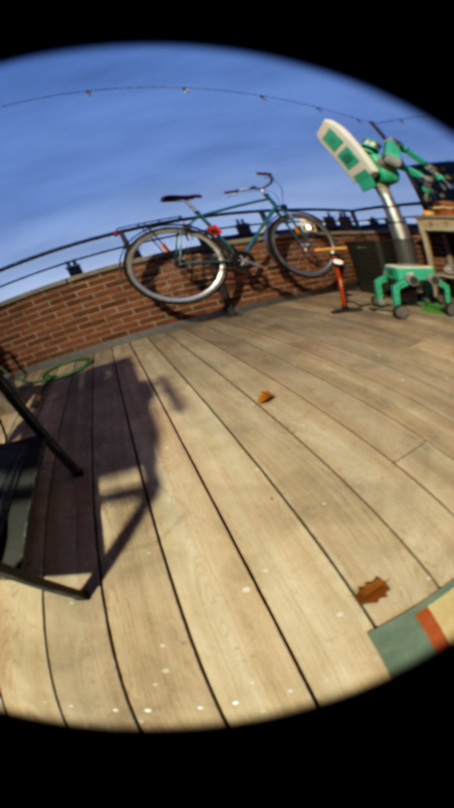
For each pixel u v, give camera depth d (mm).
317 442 668
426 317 1151
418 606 127
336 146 698
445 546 219
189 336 1946
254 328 1742
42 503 734
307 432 720
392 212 895
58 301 2013
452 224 691
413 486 402
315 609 244
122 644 256
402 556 264
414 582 190
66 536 589
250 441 768
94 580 440
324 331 1378
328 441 655
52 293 1971
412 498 376
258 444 745
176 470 745
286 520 479
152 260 1951
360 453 569
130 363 1733
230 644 220
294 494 538
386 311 1418
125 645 253
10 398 658
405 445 519
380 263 1604
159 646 243
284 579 339
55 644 253
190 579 403
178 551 483
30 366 2248
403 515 352
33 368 2261
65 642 261
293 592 302
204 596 353
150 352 1834
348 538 371
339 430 677
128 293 2068
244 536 476
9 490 518
